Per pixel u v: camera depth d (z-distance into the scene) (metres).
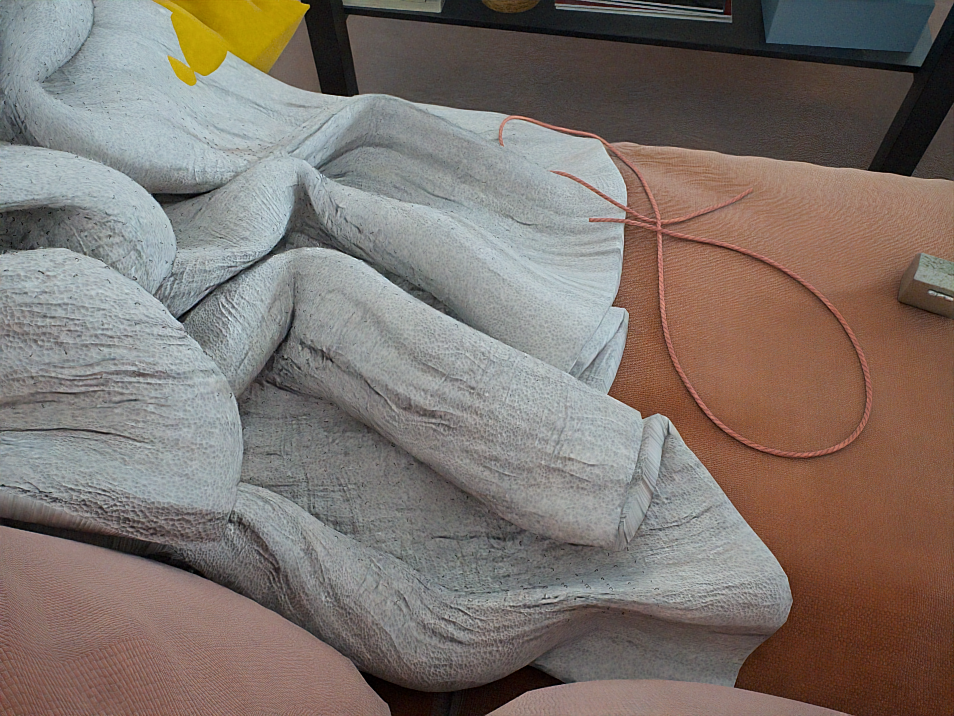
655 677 0.451
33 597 0.206
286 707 0.253
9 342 0.342
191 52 0.651
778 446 0.522
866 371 0.554
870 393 0.544
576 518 0.435
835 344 0.570
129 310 0.368
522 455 0.451
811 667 0.459
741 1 1.232
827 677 0.457
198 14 0.681
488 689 0.475
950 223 0.638
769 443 0.523
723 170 0.689
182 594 0.302
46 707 0.147
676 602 0.419
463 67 1.504
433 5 1.231
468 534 0.498
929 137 1.160
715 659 0.451
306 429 0.519
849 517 0.490
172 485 0.361
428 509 0.498
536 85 1.466
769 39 1.162
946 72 1.072
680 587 0.426
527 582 0.476
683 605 0.418
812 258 0.615
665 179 0.689
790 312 0.586
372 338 0.486
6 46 0.526
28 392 0.349
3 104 0.523
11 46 0.521
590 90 1.452
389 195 0.648
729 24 1.197
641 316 0.588
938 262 0.566
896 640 0.455
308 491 0.498
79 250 0.410
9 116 0.523
